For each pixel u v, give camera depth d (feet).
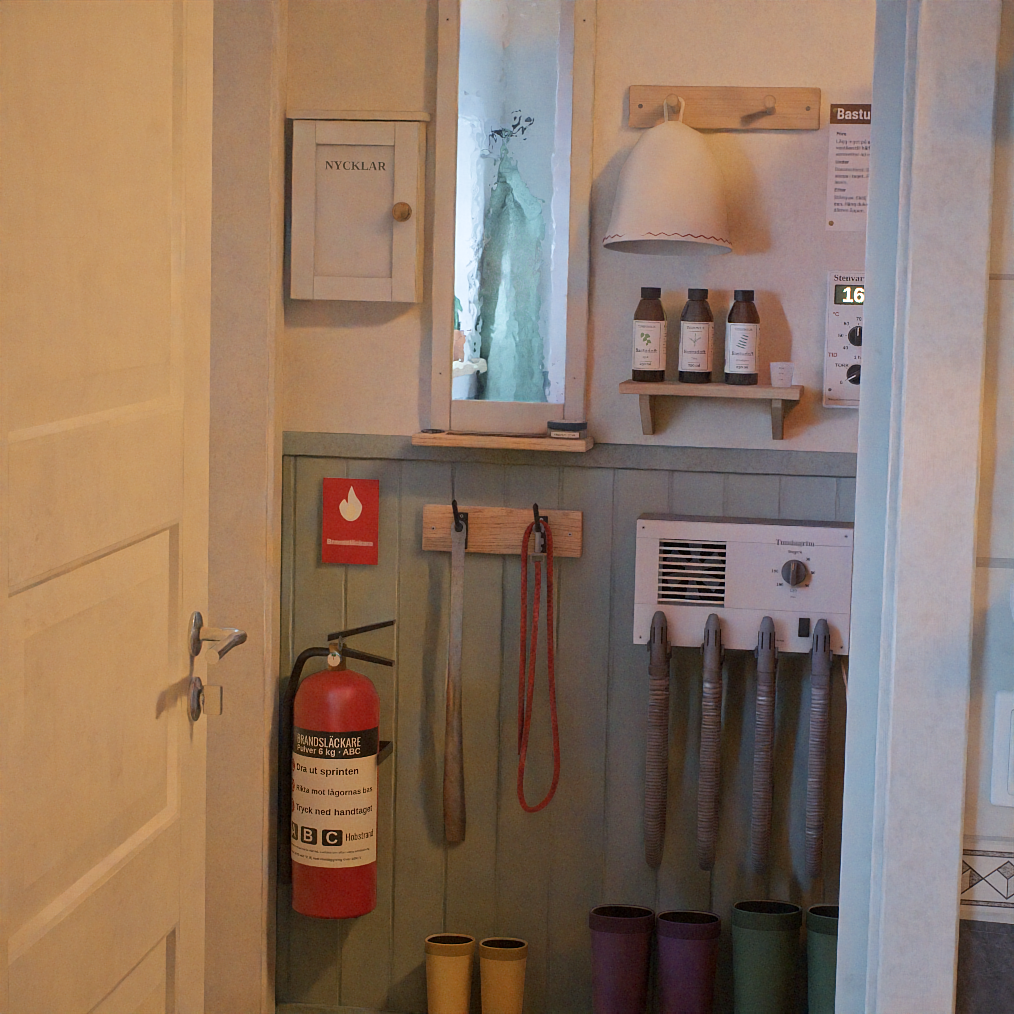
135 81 7.907
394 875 13.877
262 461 13.399
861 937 5.887
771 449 13.220
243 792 13.629
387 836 13.856
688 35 13.068
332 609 13.765
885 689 5.634
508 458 13.465
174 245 8.496
